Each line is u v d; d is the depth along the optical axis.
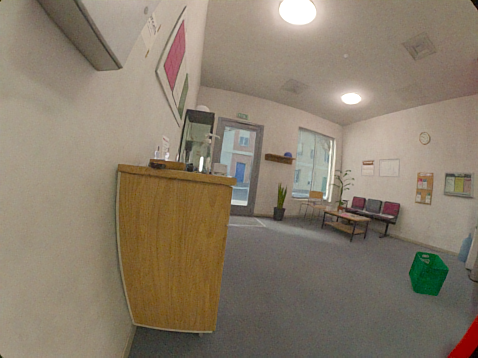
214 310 0.627
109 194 0.483
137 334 0.514
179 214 0.573
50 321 0.095
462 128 0.891
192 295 0.591
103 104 0.355
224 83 3.431
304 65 2.324
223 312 0.870
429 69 0.941
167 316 0.566
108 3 0.121
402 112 2.407
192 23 1.030
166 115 1.152
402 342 0.282
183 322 0.583
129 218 0.531
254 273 1.438
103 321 0.306
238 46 2.136
